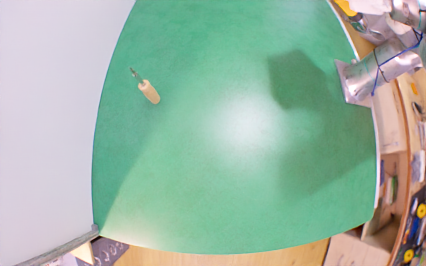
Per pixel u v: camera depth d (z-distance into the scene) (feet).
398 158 2.468
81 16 0.910
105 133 1.443
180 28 1.656
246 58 1.572
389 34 3.584
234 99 1.491
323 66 1.575
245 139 1.427
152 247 1.252
